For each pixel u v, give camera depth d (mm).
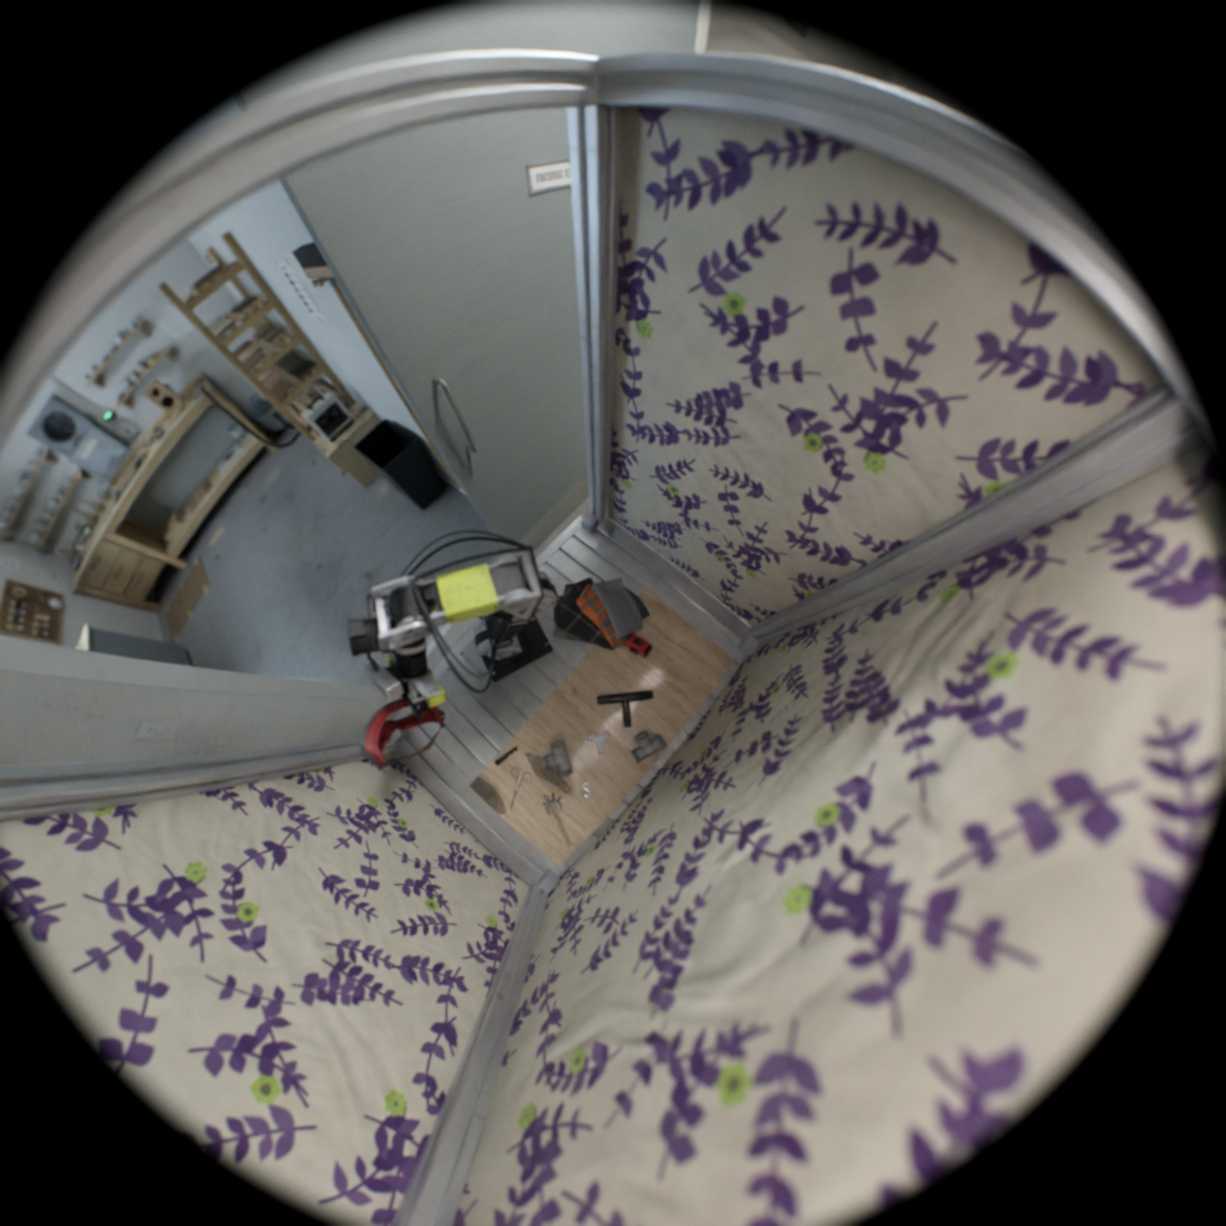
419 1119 113
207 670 620
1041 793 75
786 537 463
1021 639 129
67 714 231
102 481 1074
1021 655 125
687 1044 128
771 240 154
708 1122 70
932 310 118
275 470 2123
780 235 146
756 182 116
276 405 1268
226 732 694
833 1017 86
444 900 439
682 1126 74
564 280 645
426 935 349
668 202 165
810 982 114
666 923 266
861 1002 83
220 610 1799
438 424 740
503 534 1409
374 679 416
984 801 104
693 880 295
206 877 179
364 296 365
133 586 1510
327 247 253
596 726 732
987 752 119
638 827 543
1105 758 51
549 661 771
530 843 670
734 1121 64
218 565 1908
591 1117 103
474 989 311
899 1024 60
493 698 753
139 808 158
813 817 226
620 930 313
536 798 695
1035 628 120
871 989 85
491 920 468
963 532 207
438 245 376
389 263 346
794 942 146
